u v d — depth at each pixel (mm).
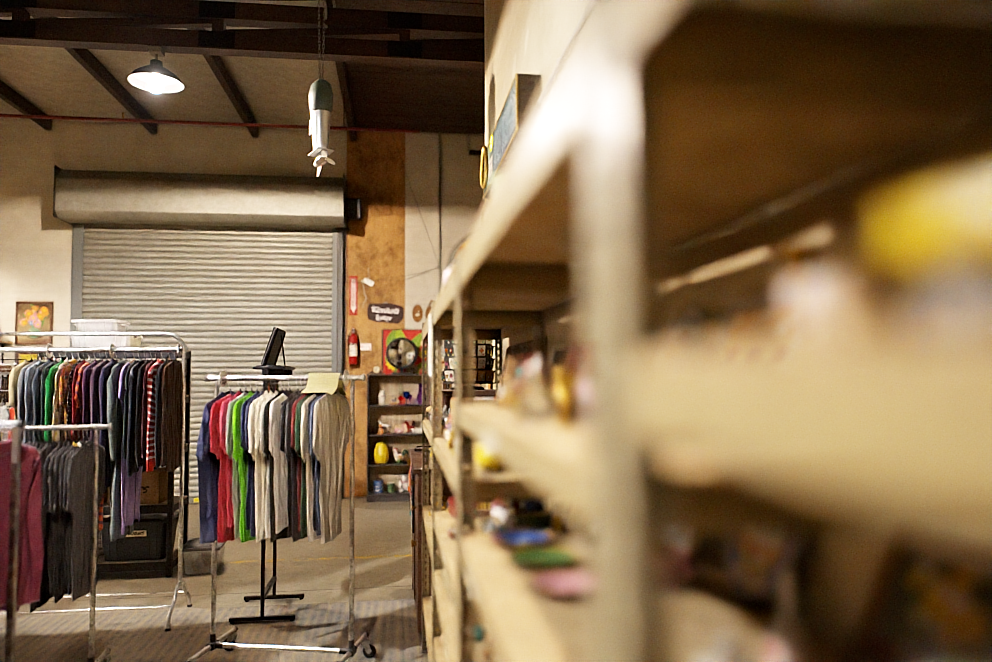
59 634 4351
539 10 3327
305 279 9164
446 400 4242
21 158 8865
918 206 304
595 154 525
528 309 2961
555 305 2768
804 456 260
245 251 9084
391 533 7092
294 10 5939
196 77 7668
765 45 513
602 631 505
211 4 5848
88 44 5757
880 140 835
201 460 3639
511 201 928
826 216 1022
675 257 1576
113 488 4479
